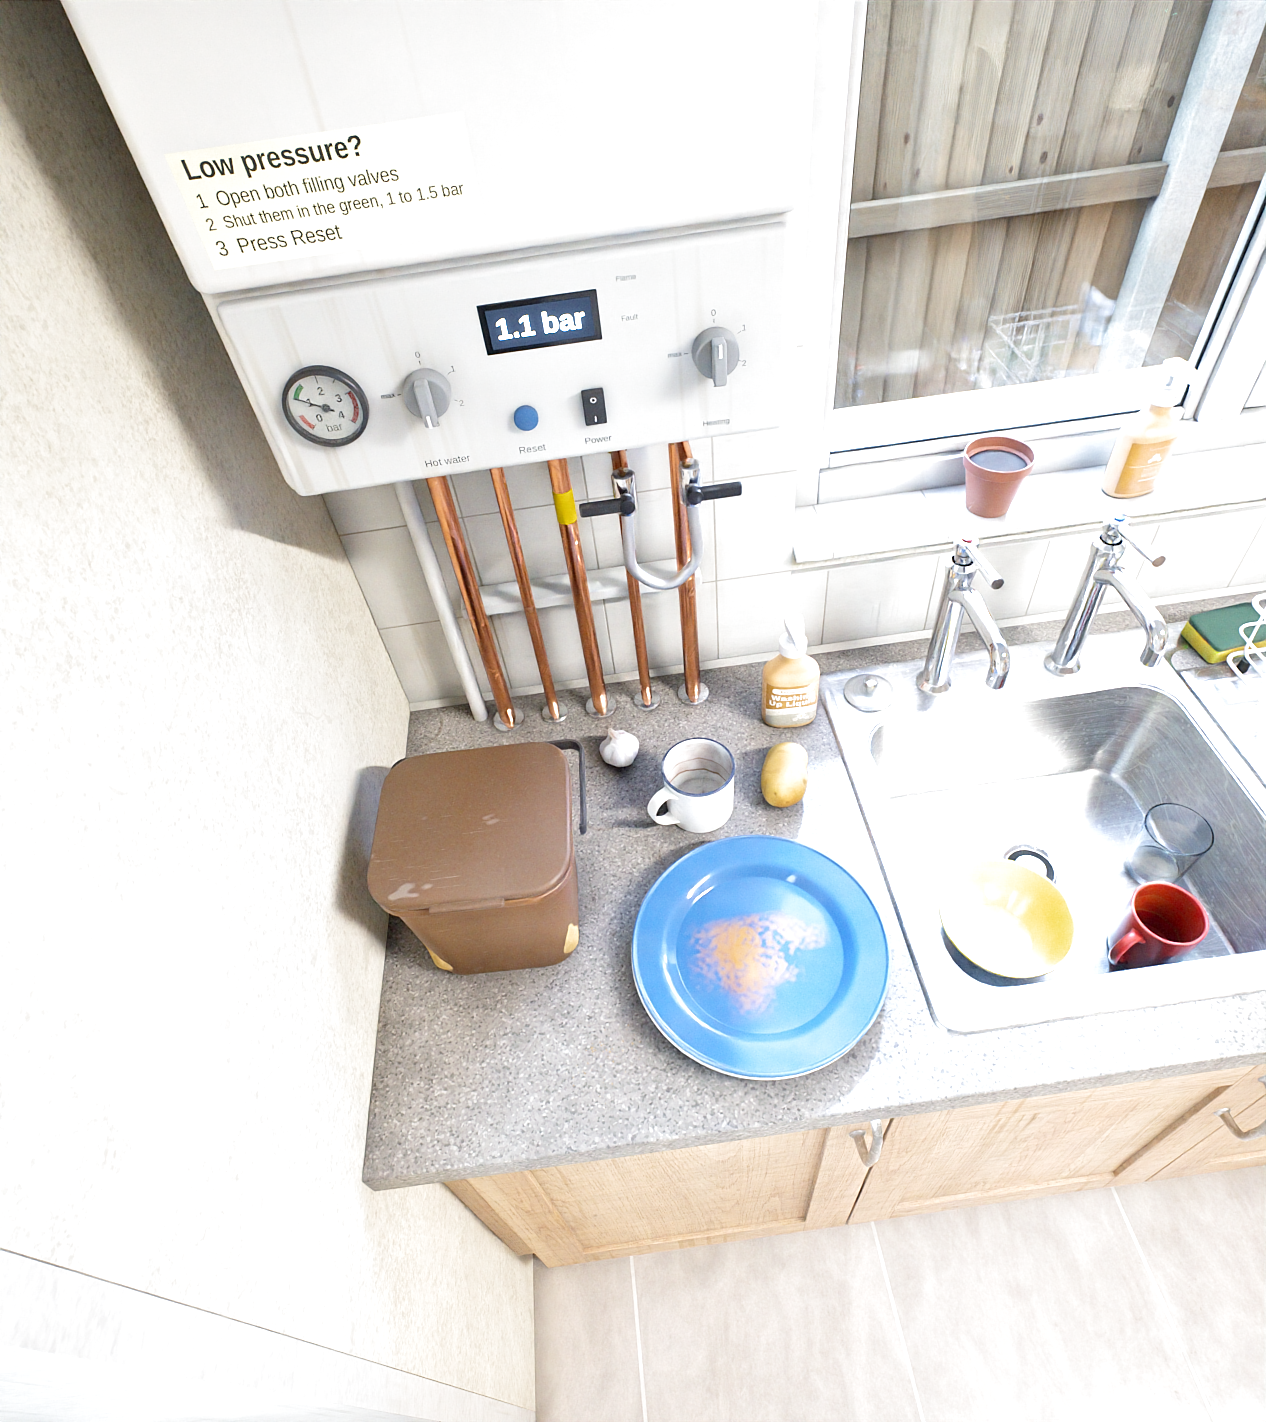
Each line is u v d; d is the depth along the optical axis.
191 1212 0.522
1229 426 1.116
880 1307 1.417
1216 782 1.027
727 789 0.976
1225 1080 0.990
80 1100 0.440
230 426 0.736
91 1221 0.436
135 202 0.624
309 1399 0.642
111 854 0.493
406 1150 0.806
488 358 0.572
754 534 1.051
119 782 0.510
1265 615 1.009
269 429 0.594
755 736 1.111
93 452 0.530
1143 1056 0.798
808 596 1.135
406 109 0.464
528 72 0.457
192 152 0.468
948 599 1.015
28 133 0.509
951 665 1.159
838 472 1.110
